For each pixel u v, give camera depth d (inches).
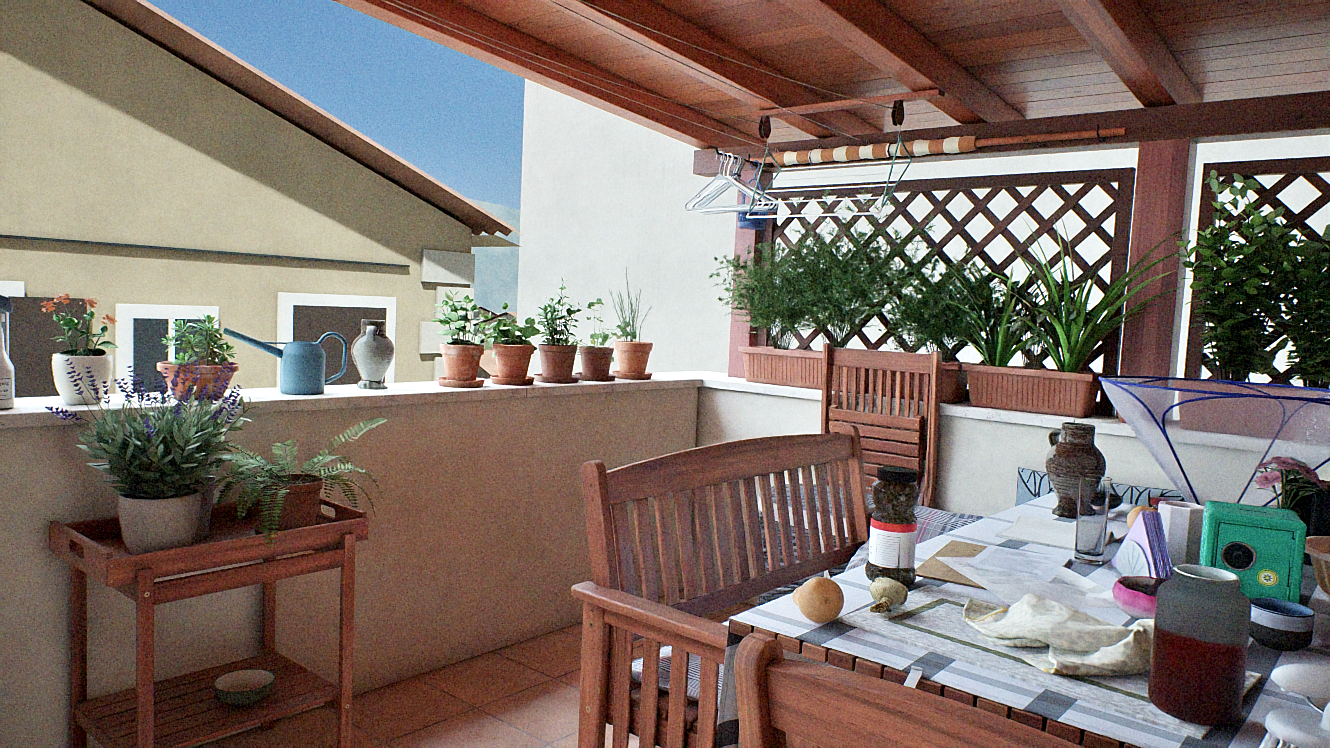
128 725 82.55
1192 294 117.50
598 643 76.01
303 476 92.63
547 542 133.70
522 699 112.32
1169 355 117.95
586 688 77.10
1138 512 79.13
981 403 128.24
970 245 136.82
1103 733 40.76
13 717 84.24
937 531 99.64
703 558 87.30
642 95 149.68
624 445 144.59
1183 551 67.03
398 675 115.97
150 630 76.07
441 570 119.65
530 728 104.83
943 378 131.34
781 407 147.71
